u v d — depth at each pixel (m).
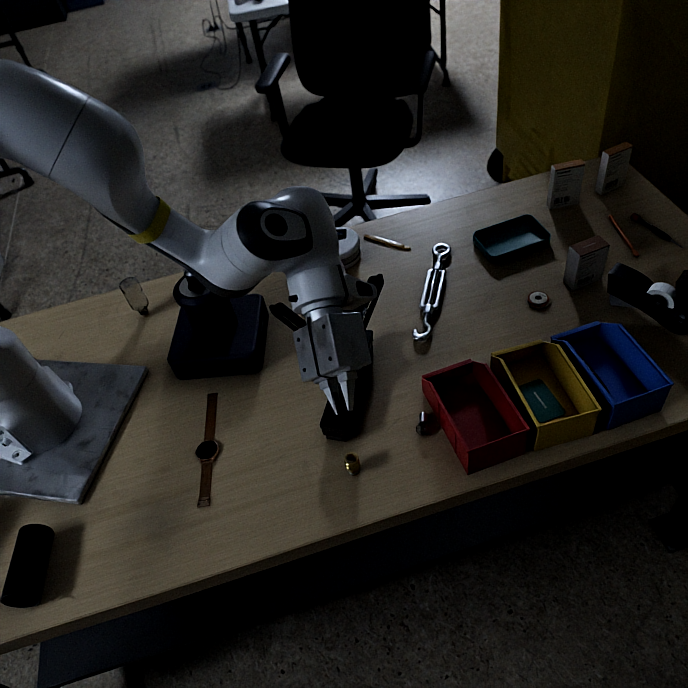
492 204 1.481
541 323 1.204
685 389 1.061
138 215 0.799
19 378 1.029
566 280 1.262
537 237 1.374
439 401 1.016
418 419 1.086
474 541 1.476
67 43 4.756
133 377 1.220
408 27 2.249
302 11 2.316
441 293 1.279
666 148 1.913
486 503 1.537
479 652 1.507
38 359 1.310
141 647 1.403
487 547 1.681
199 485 1.051
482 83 3.474
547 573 1.615
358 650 1.545
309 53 2.399
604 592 1.564
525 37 2.143
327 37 2.340
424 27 2.261
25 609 0.939
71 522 1.033
